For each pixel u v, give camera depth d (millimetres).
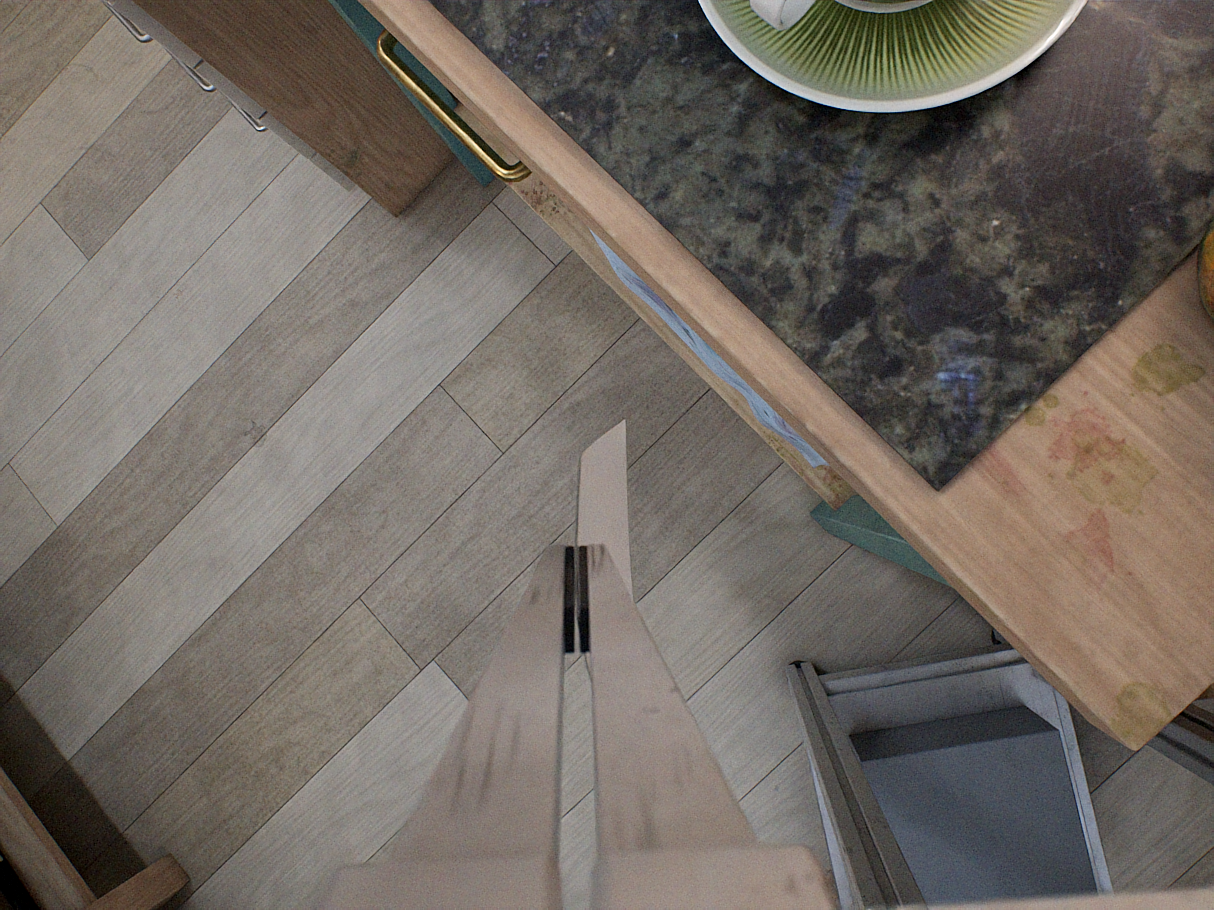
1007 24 280
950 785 883
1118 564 278
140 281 1363
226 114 1358
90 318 1373
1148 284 279
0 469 1382
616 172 311
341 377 1295
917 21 288
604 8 316
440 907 66
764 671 1164
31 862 1151
